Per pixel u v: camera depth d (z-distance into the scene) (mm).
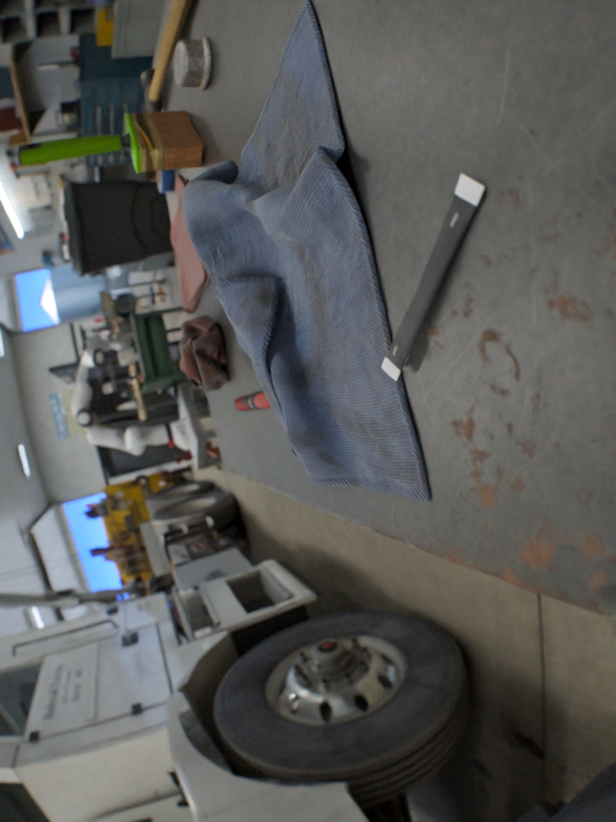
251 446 577
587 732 1131
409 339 218
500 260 165
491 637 1535
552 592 176
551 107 123
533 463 175
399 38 171
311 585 2432
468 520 221
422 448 245
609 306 129
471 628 1642
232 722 1443
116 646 2386
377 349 258
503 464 191
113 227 2636
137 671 2085
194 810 967
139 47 1959
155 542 4670
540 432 168
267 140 317
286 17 249
